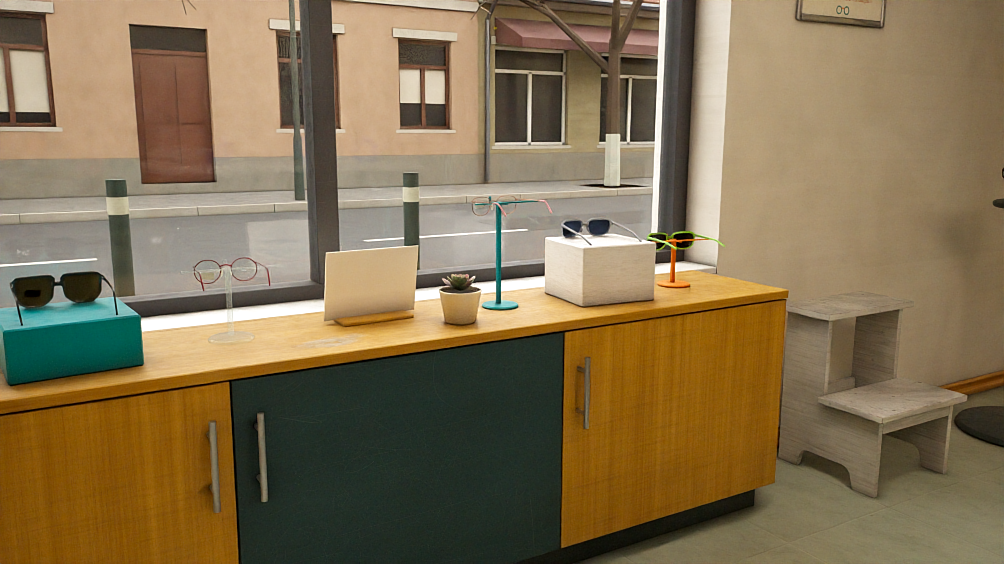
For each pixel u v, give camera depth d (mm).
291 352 1512
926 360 3109
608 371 1858
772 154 2516
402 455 1619
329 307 1727
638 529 2075
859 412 2327
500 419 1726
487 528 1753
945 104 2920
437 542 1693
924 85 2842
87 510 1337
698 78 2469
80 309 1447
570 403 1816
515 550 1801
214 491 1400
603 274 1910
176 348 1537
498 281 1897
